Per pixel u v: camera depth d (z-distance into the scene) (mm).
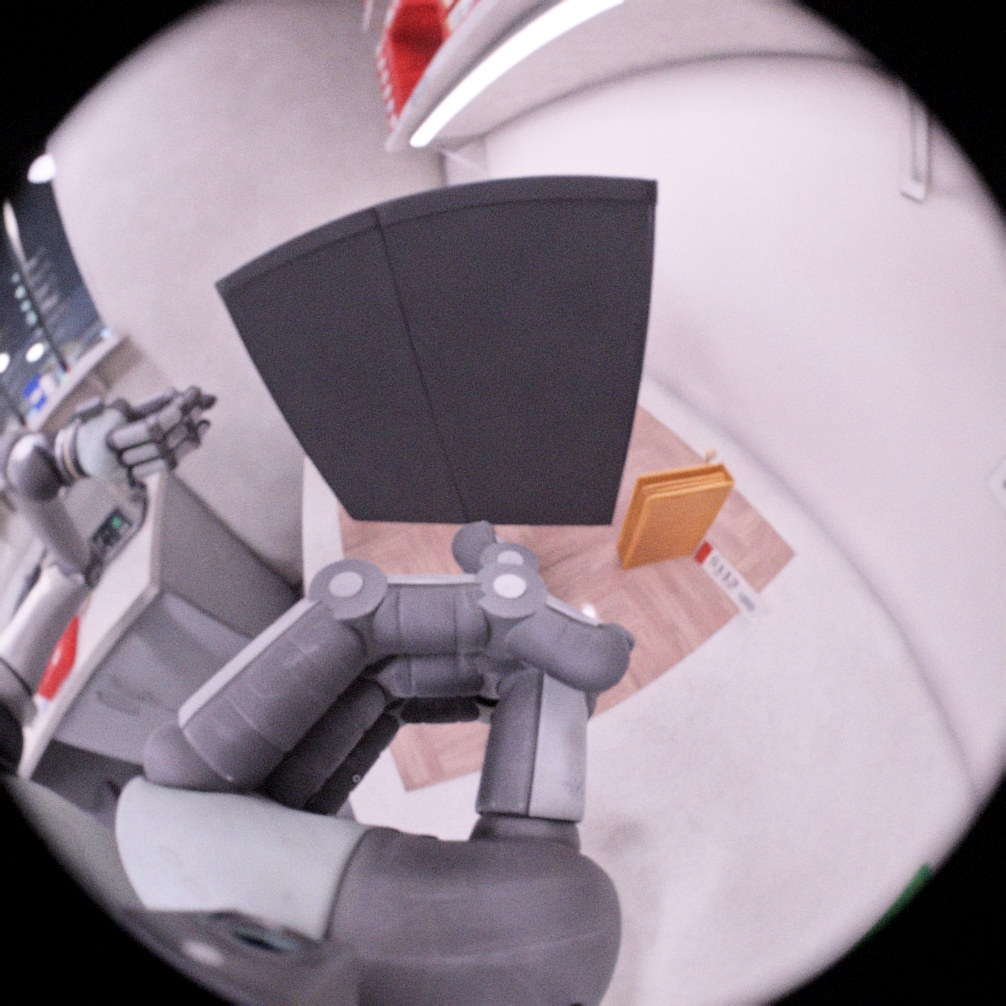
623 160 313
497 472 310
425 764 219
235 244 558
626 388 224
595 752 214
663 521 260
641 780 189
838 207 114
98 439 134
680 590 297
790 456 331
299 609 53
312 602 55
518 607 62
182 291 514
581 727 60
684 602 288
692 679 238
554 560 342
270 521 1133
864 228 103
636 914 96
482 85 220
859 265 133
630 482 397
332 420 276
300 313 193
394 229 149
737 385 377
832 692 180
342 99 426
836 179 94
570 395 236
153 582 394
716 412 438
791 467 335
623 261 154
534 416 255
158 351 542
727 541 322
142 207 258
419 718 82
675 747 201
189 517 721
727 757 181
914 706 110
